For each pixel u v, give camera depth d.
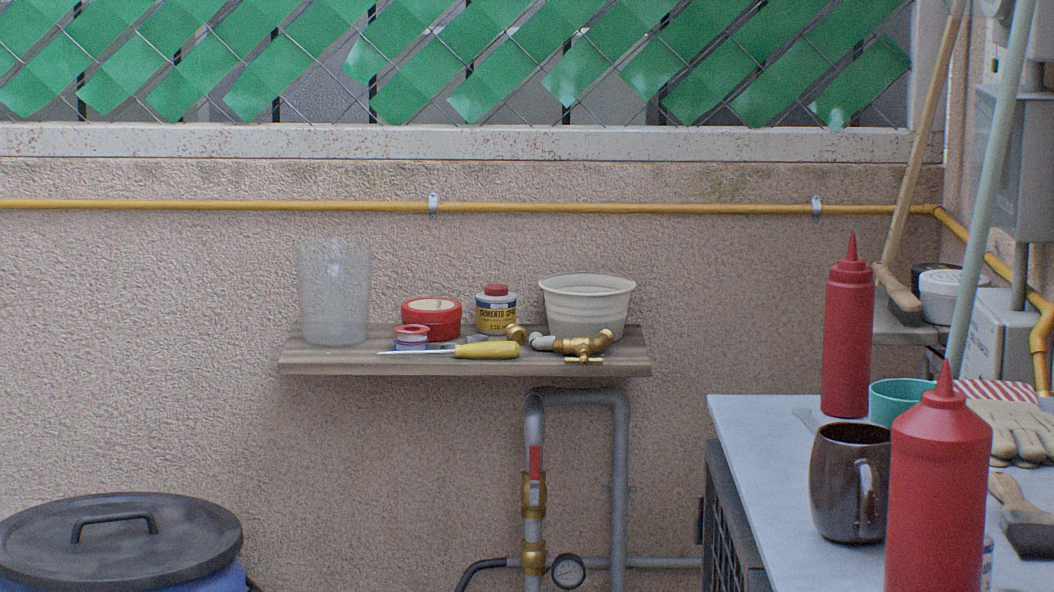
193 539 2.935
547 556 3.170
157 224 3.045
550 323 2.983
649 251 3.062
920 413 1.537
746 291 3.079
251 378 3.106
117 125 3.022
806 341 3.099
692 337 3.096
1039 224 2.403
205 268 3.063
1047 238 2.407
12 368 3.098
